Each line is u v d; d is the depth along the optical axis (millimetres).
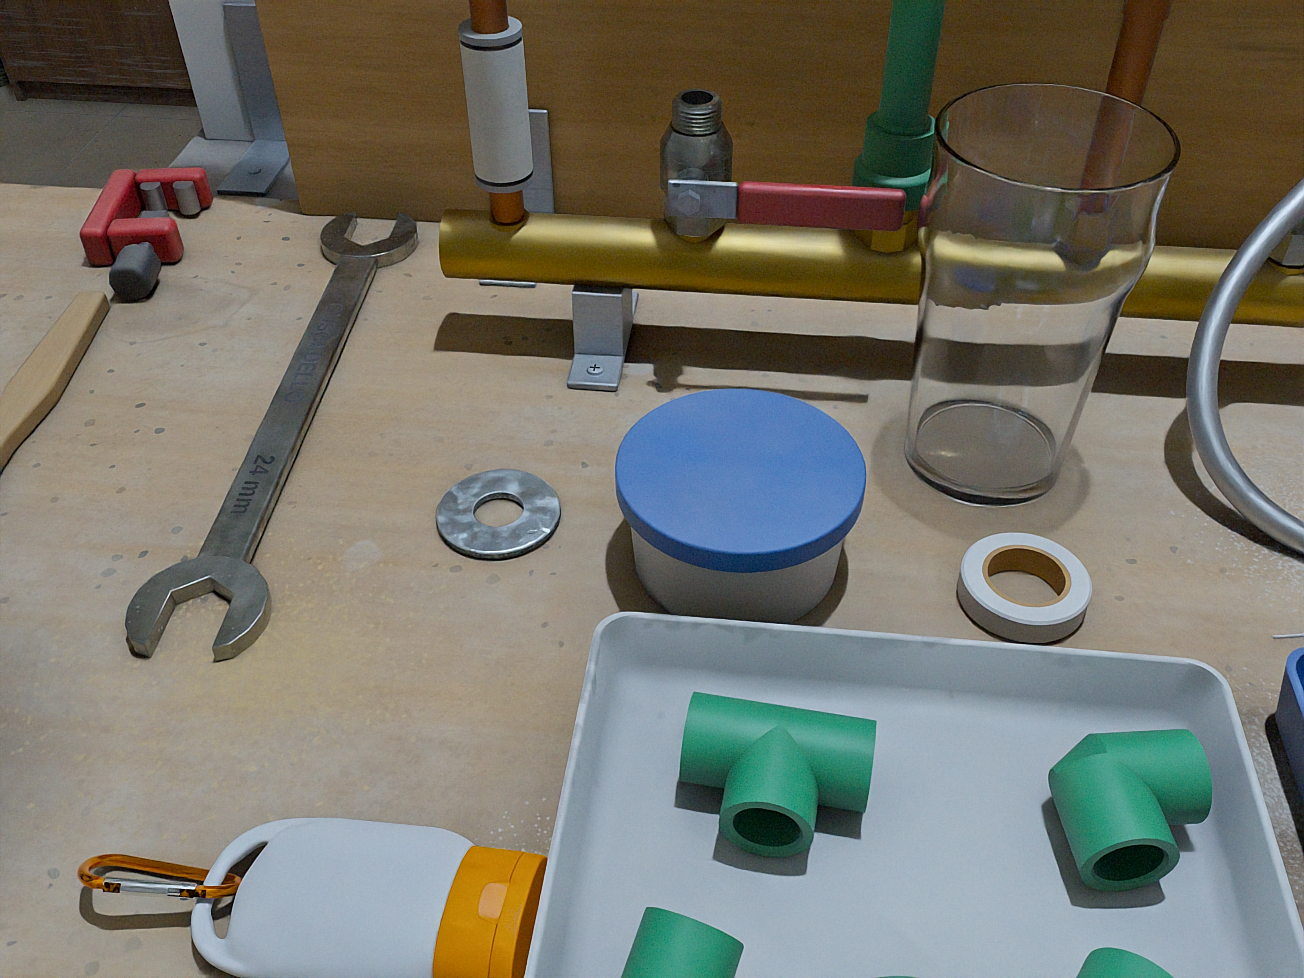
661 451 459
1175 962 357
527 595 471
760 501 438
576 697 434
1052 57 581
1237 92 583
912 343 593
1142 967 326
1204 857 382
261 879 363
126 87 2608
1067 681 416
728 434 466
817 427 469
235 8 736
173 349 592
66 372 569
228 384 571
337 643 453
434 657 448
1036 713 422
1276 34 563
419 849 361
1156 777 372
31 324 609
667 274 548
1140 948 360
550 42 605
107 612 465
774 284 545
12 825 397
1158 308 531
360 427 547
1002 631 451
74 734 423
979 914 369
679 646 428
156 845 391
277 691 437
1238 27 563
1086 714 421
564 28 599
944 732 418
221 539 484
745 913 369
